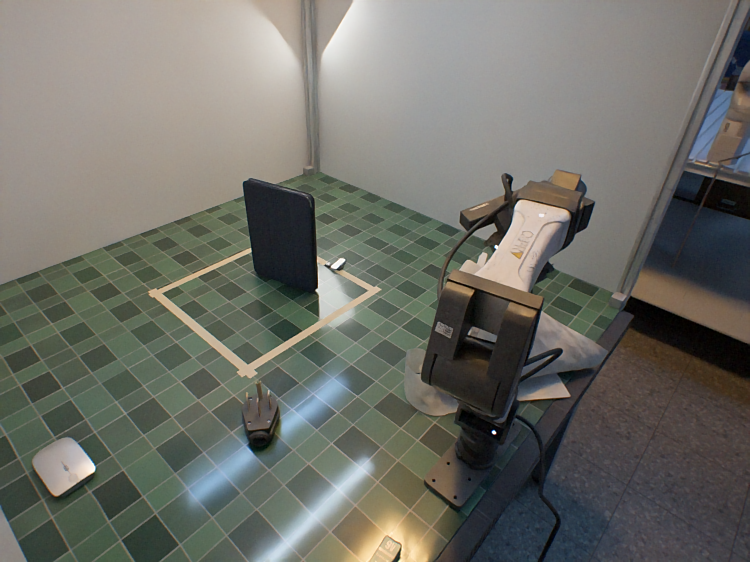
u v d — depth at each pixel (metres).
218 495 0.711
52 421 0.811
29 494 0.704
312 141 1.648
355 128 1.526
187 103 1.287
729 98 2.396
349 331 1.022
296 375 0.914
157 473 0.738
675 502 1.514
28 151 1.058
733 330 1.874
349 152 1.590
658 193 0.979
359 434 0.807
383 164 1.508
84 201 1.189
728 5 0.813
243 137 1.463
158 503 0.699
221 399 0.861
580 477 1.577
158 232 1.344
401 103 1.362
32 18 0.971
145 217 1.328
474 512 0.704
